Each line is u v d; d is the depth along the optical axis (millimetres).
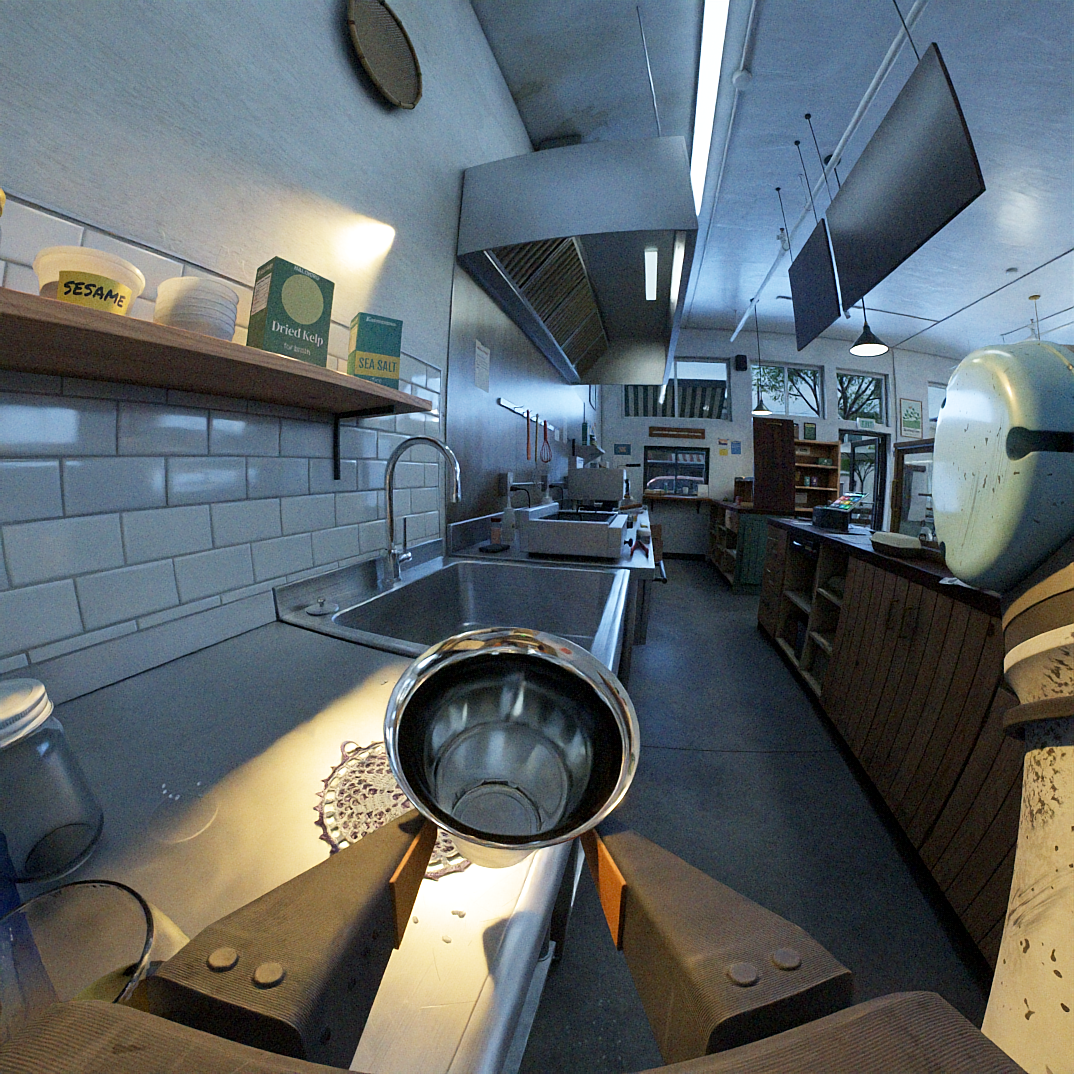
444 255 1092
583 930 678
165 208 300
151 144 243
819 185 1499
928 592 847
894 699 934
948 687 688
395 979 113
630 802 1167
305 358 513
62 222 187
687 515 5399
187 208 331
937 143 550
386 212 778
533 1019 361
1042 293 1682
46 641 235
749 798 1099
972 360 62
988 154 903
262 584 589
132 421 341
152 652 368
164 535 404
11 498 202
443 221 1047
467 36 881
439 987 113
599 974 550
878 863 671
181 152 285
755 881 750
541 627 1123
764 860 817
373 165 682
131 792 178
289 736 310
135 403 341
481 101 1116
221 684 373
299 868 171
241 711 331
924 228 749
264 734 303
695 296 3993
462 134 1038
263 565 592
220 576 502
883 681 1020
